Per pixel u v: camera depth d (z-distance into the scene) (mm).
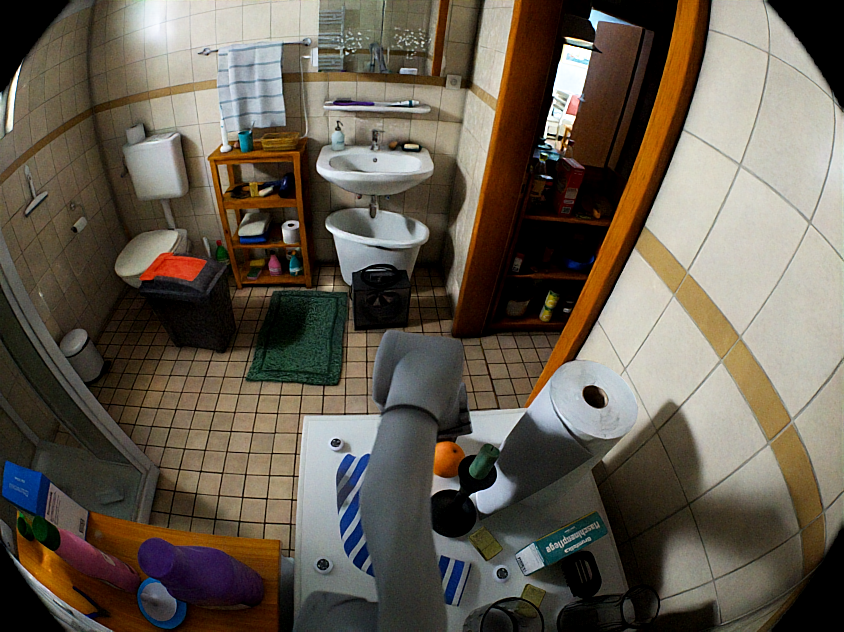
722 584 360
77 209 1589
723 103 398
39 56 725
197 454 1471
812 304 297
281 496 1399
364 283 1969
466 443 750
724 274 456
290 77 1694
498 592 534
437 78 1788
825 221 260
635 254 675
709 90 419
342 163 1918
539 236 2081
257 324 2091
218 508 1314
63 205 1451
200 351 1897
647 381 639
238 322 2086
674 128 508
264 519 1317
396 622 138
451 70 1762
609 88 2985
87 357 1545
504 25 1238
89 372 1578
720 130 420
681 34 409
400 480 187
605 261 735
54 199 1359
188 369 1800
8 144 825
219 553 425
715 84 402
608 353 771
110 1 1034
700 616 375
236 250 2403
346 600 163
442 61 1612
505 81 1228
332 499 637
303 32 1534
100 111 1545
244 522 1293
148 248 1812
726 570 365
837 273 249
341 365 1926
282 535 1281
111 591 438
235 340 1984
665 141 526
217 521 1273
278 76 1612
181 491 1333
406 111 1800
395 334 317
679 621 419
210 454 1483
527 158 1447
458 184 2115
